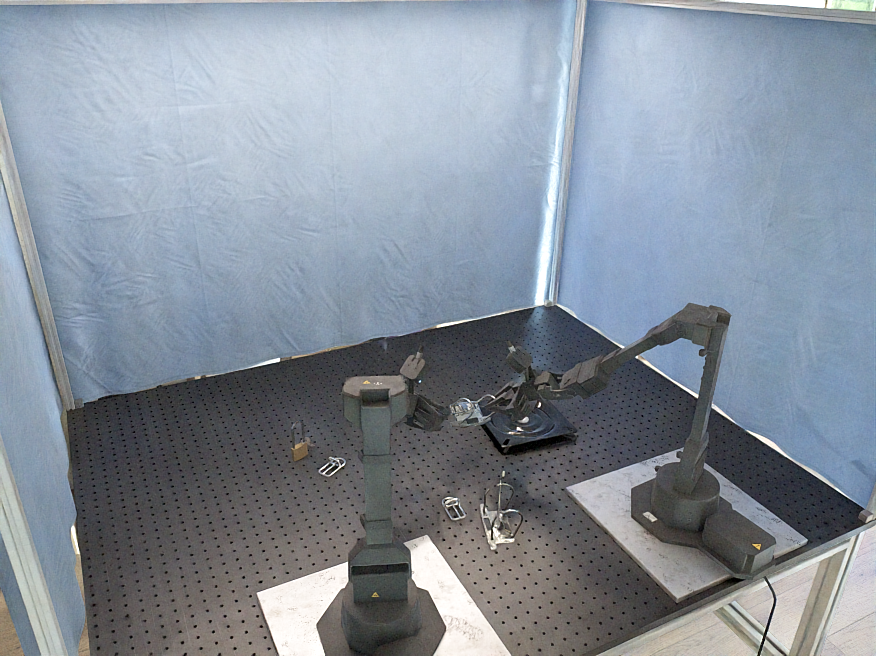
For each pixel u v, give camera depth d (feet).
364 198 6.582
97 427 5.834
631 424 5.985
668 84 6.042
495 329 7.484
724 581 4.480
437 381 6.547
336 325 7.013
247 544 4.701
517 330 7.471
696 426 4.597
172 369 6.445
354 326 7.060
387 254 6.926
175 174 5.766
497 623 4.171
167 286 6.113
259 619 4.171
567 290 7.899
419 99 6.408
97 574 4.455
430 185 6.814
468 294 7.548
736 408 5.992
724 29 5.424
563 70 6.956
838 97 4.746
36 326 5.177
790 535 4.787
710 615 7.142
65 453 5.346
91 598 4.289
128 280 5.906
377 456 3.601
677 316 4.359
